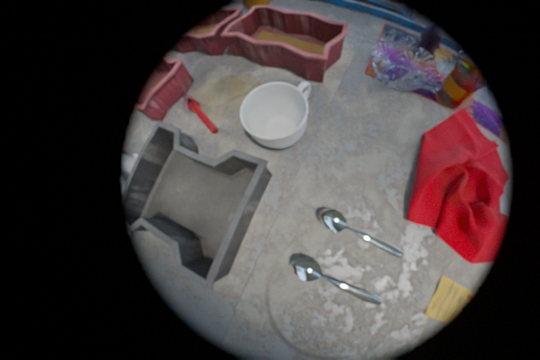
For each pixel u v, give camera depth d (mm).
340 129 326
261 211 283
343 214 284
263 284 254
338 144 318
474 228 249
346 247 271
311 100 342
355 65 371
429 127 332
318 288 254
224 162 242
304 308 246
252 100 271
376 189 296
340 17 422
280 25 371
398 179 302
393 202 291
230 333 231
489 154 318
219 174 292
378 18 428
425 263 265
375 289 254
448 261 265
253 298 248
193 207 277
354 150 315
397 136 324
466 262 264
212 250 260
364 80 359
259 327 236
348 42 392
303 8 434
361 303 249
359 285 256
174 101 333
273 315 242
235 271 258
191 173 292
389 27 416
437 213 283
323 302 249
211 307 241
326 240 273
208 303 243
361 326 239
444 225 270
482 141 320
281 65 355
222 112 333
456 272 260
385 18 422
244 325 236
